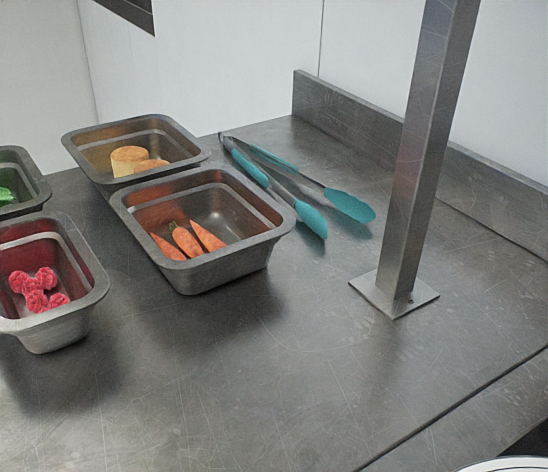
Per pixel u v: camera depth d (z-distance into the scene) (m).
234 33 1.086
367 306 0.562
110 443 0.427
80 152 0.696
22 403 0.457
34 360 0.496
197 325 0.536
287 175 0.777
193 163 0.680
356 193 0.750
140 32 1.508
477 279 0.601
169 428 0.439
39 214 0.576
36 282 0.553
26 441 0.428
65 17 1.931
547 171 0.610
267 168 0.806
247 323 0.539
